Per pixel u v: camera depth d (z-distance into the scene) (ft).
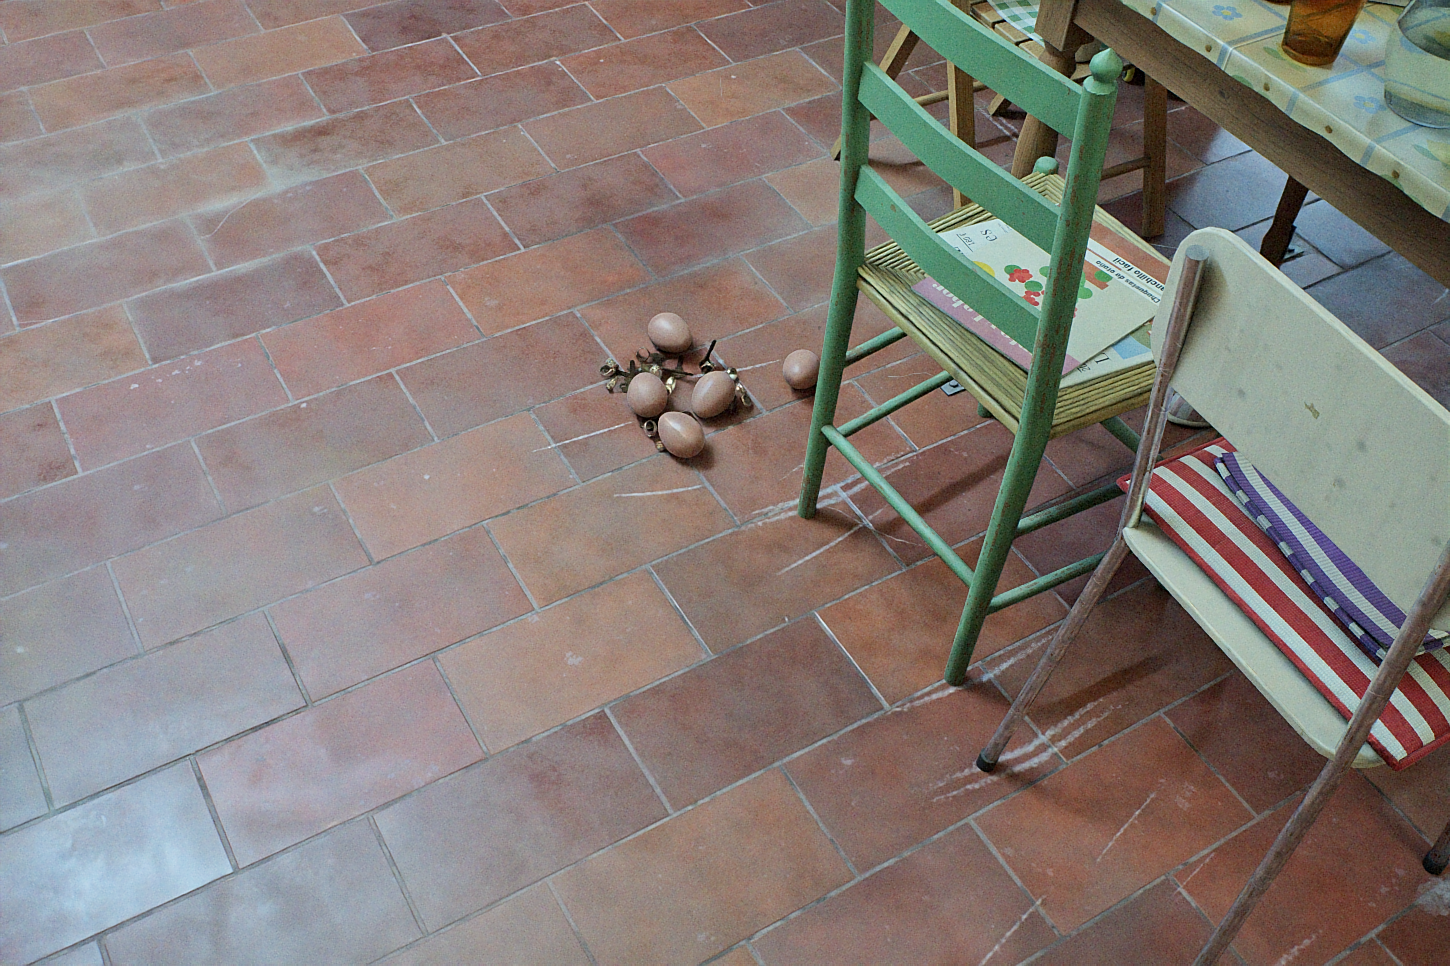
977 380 5.073
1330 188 4.880
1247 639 4.301
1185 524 4.486
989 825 5.484
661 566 6.291
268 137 8.389
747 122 8.749
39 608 5.958
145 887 5.130
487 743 5.624
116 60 8.891
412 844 5.305
